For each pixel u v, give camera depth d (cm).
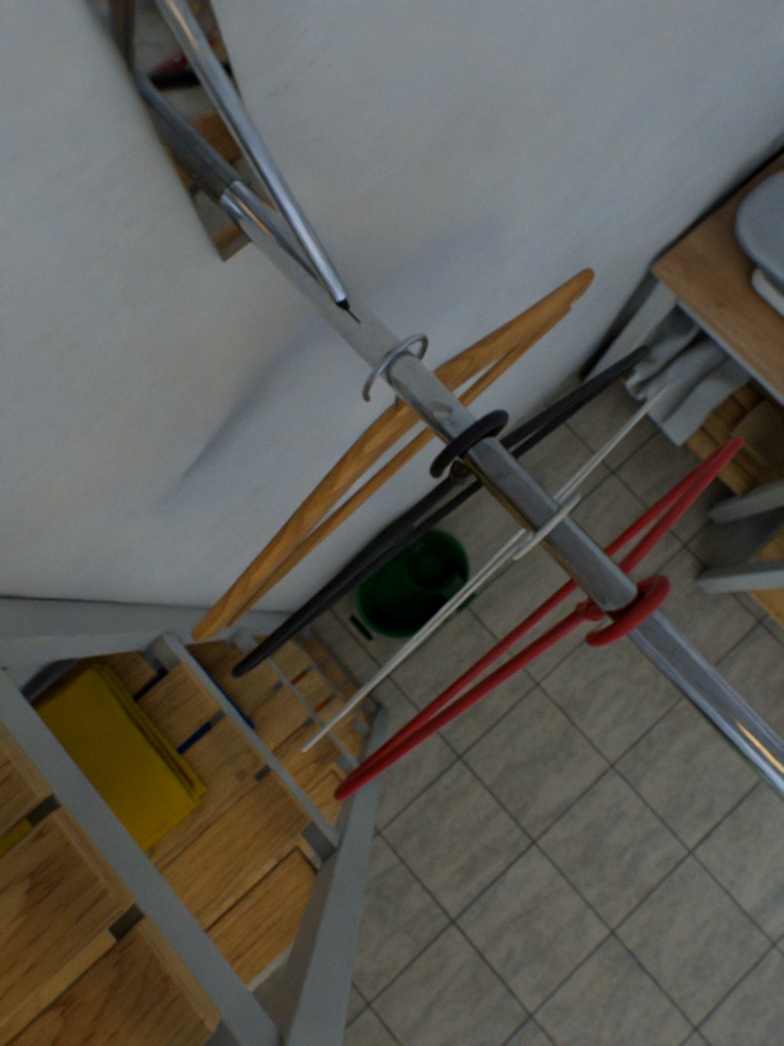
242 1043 36.2
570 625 36.1
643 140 72.0
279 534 41.0
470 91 40.6
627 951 180.3
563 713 191.4
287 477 78.0
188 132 27.2
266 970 69.4
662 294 144.9
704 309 133.9
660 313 150.2
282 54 28.2
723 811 186.3
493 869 184.1
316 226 40.4
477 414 138.3
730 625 195.4
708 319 134.5
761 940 180.6
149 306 35.2
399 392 30.1
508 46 39.7
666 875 183.7
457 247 58.9
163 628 75.8
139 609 73.7
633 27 49.3
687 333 180.3
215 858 69.7
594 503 202.1
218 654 108.7
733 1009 177.7
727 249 136.1
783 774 26.6
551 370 164.6
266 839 70.0
